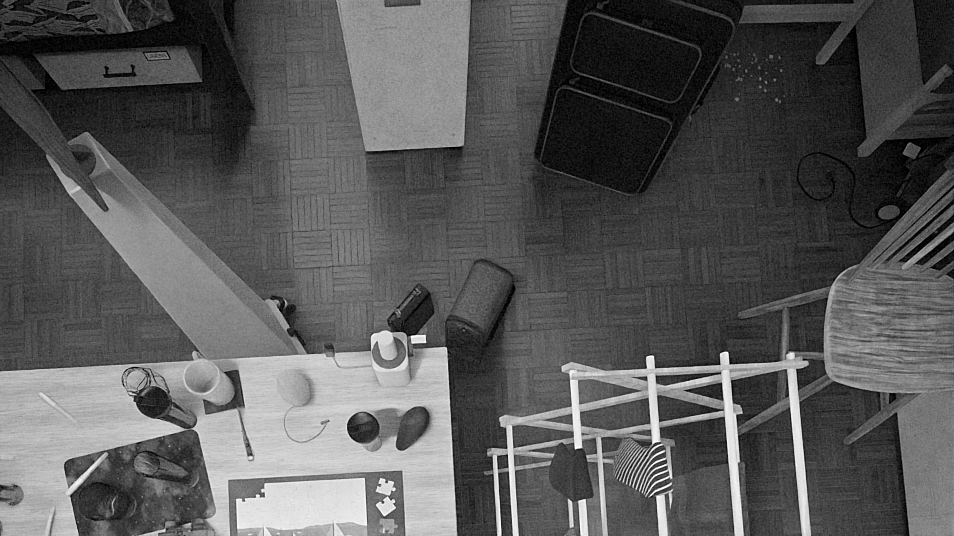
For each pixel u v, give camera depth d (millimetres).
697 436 1968
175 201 2010
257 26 2043
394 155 2018
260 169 2016
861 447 1966
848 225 2005
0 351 1983
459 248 2001
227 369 1228
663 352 1982
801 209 2008
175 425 1221
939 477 1807
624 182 1881
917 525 1902
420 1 1468
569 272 1997
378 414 1223
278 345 1648
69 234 2004
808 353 1753
